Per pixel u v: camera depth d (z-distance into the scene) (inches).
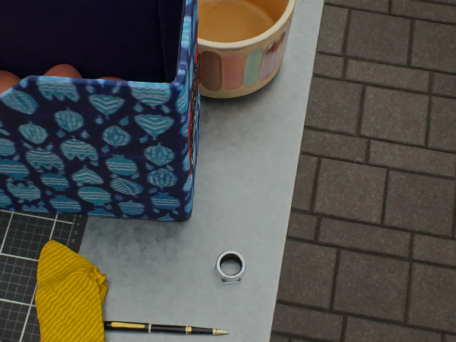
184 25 25.59
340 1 81.78
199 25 38.97
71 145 28.87
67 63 33.87
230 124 37.55
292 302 68.80
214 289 34.24
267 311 33.87
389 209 72.35
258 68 35.63
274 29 33.67
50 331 32.82
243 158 36.83
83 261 34.00
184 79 24.86
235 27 38.95
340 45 79.54
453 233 71.68
